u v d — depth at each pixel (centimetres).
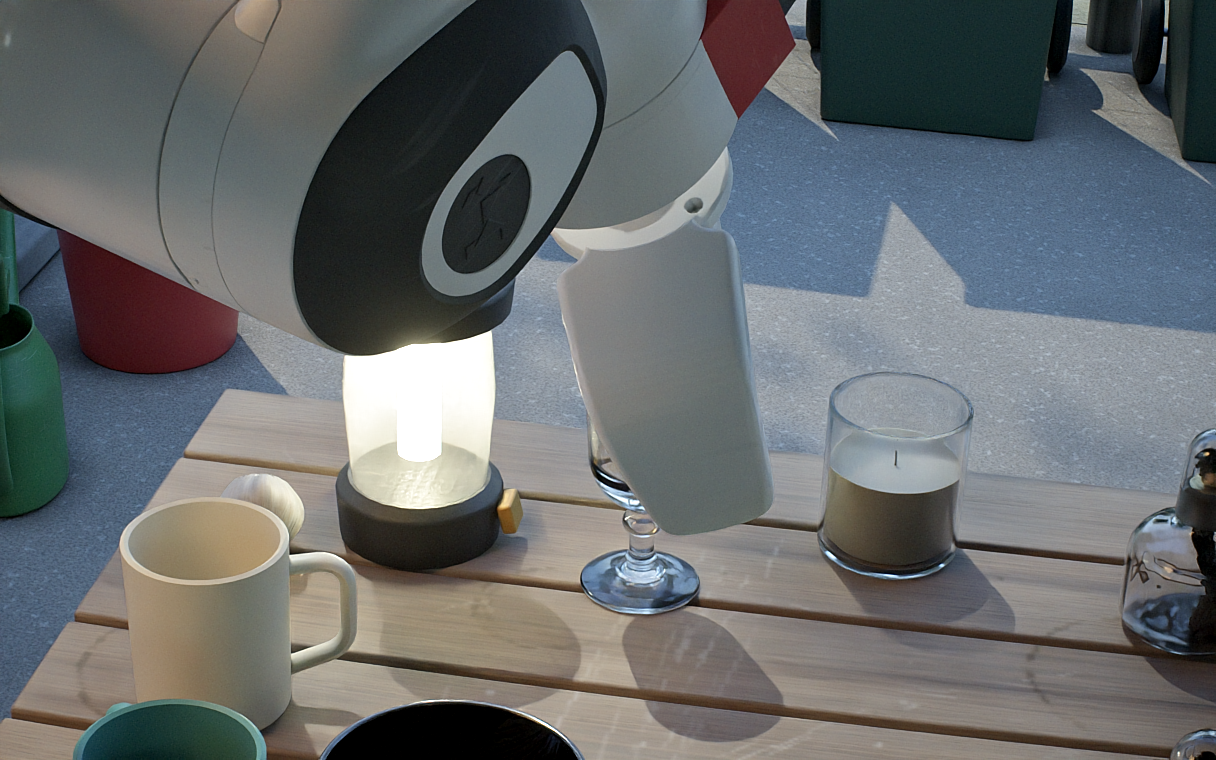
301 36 56.1
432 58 56.2
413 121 55.8
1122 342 323.0
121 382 304.0
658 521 73.1
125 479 281.3
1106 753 113.4
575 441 141.1
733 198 365.1
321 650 115.1
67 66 59.2
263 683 112.0
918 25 384.9
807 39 436.0
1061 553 130.9
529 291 332.3
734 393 69.2
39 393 269.3
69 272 303.7
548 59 57.6
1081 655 121.3
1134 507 135.5
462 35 56.6
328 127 55.4
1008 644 122.2
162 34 58.0
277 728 113.9
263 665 111.6
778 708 116.9
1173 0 403.7
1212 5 372.3
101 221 60.5
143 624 110.2
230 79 56.7
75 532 269.8
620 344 70.3
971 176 376.8
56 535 269.0
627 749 113.2
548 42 57.7
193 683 110.5
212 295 60.3
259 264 57.0
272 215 56.0
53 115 59.6
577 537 131.1
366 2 55.8
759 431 70.3
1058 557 131.0
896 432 131.5
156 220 58.7
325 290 56.8
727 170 73.6
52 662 118.2
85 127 59.0
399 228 56.1
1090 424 300.7
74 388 302.1
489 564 128.2
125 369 306.2
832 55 390.6
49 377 271.9
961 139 391.7
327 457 138.5
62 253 303.9
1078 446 295.2
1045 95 413.3
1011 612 125.0
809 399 305.0
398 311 58.0
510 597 125.3
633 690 118.0
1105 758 113.0
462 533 127.2
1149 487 286.0
